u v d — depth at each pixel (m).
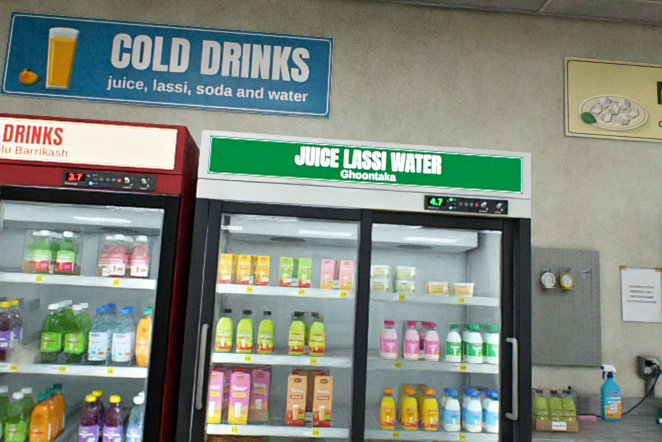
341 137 3.075
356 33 3.168
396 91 3.138
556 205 3.115
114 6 3.082
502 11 3.250
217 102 3.041
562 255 3.050
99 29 3.048
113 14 3.075
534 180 3.126
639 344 3.039
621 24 3.305
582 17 3.272
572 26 3.278
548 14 3.258
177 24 3.095
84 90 2.994
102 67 3.019
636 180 3.173
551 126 3.179
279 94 3.074
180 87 3.037
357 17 3.183
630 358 3.024
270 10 3.148
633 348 3.034
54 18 3.037
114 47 3.040
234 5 3.136
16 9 3.037
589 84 3.225
